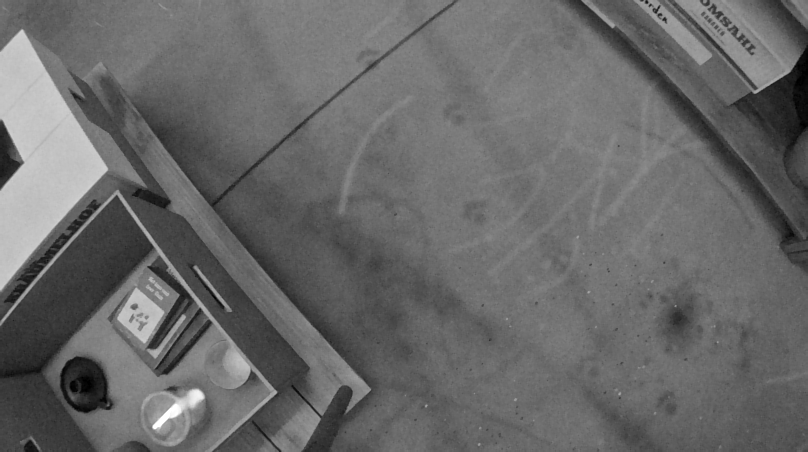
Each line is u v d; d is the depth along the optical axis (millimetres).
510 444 963
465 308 1009
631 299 1016
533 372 989
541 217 1043
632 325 1006
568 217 1044
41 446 652
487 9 1126
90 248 665
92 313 817
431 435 965
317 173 1052
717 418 970
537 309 1010
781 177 966
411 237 1032
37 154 627
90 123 695
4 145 806
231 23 1113
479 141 1068
